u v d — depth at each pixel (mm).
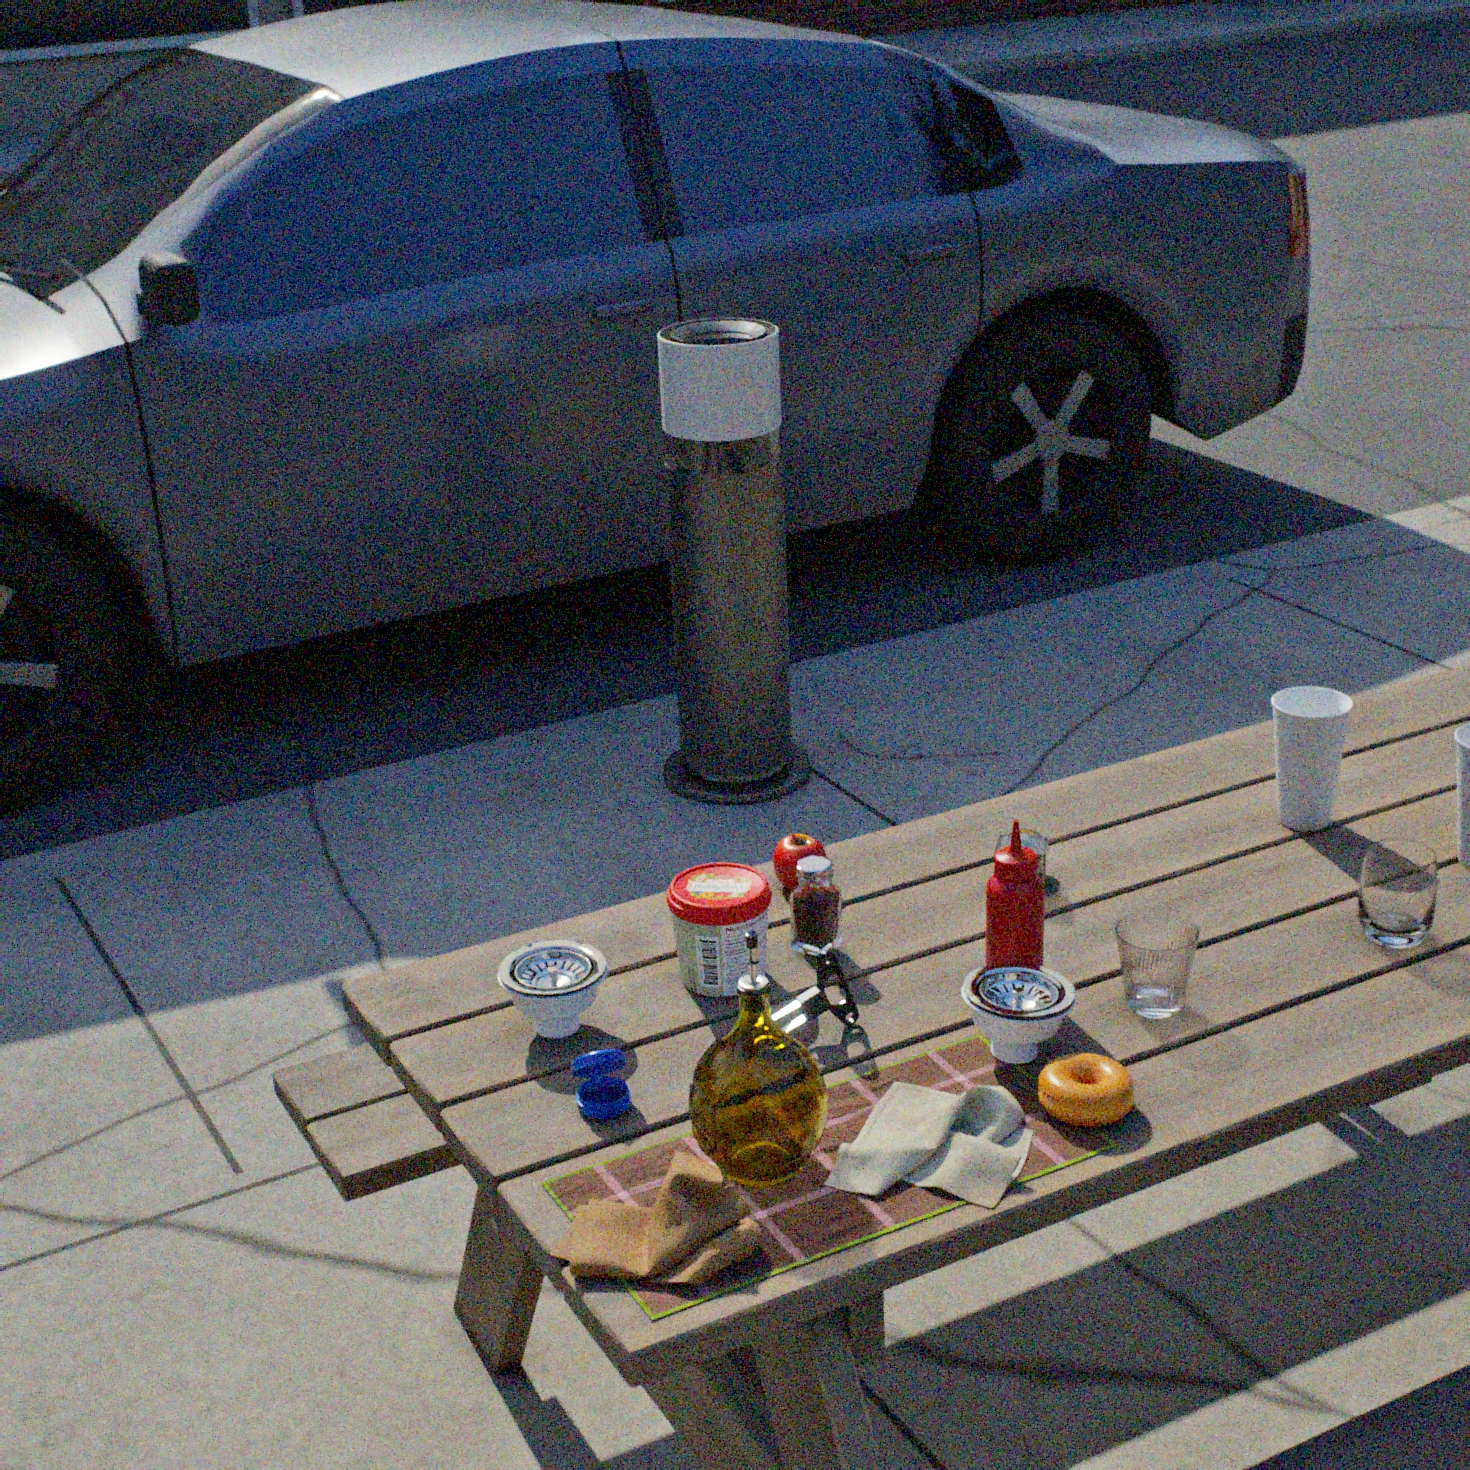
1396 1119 3423
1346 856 2622
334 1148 2704
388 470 4806
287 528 4733
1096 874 2605
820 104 5239
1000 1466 2757
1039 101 6575
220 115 4979
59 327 4519
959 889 2583
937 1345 2973
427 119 4806
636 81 5020
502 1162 2106
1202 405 5943
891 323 5334
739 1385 2332
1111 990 2357
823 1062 2248
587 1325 1919
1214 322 5856
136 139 5185
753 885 2370
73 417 4434
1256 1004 2319
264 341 4604
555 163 4919
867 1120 2142
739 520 4363
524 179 4885
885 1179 2034
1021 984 2255
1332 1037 2254
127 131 5282
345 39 5314
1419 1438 2166
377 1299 3111
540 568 5093
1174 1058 2229
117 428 4486
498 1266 2826
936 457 5647
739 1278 1926
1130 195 5585
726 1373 2351
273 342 4613
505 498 4971
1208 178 5722
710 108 5101
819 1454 2010
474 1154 2124
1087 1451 2775
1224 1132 2112
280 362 4625
